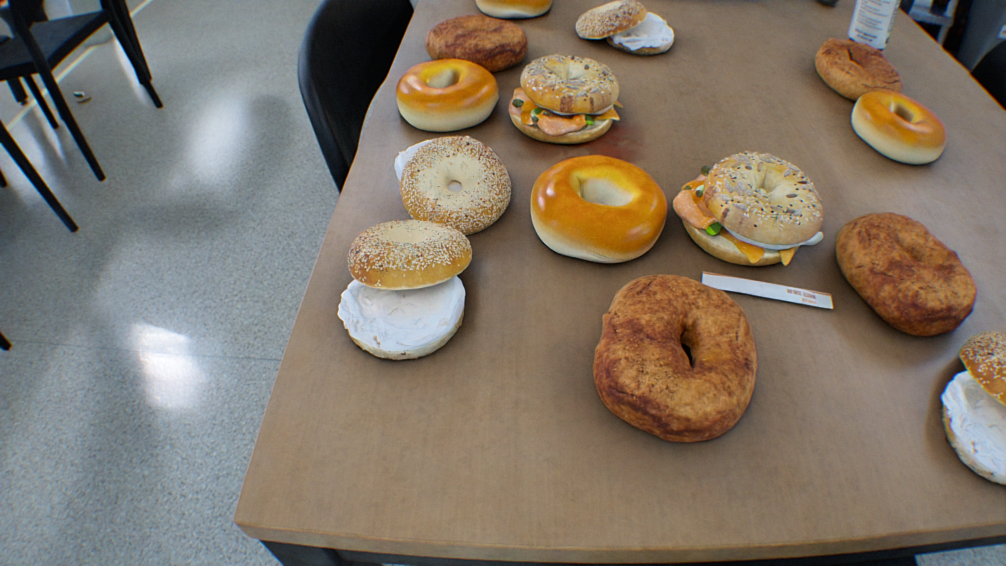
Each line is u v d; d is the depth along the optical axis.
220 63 2.403
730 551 0.312
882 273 0.397
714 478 0.336
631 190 0.463
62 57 1.642
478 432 0.364
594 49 0.709
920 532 0.300
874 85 0.600
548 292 0.440
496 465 0.349
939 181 0.525
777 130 0.582
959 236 0.470
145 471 1.131
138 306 1.449
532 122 0.559
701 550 0.310
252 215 1.675
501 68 0.662
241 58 2.418
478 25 0.690
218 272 1.522
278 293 1.462
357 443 0.361
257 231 1.626
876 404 0.361
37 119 2.238
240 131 1.996
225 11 2.856
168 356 1.336
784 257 0.434
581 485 0.338
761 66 0.681
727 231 0.450
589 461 0.348
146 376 1.297
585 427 0.364
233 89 2.221
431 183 0.477
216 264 1.543
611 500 0.331
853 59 0.643
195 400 1.251
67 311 1.445
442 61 0.617
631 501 0.330
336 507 0.333
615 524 0.321
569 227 0.438
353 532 0.322
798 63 0.690
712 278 0.440
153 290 1.486
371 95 0.835
